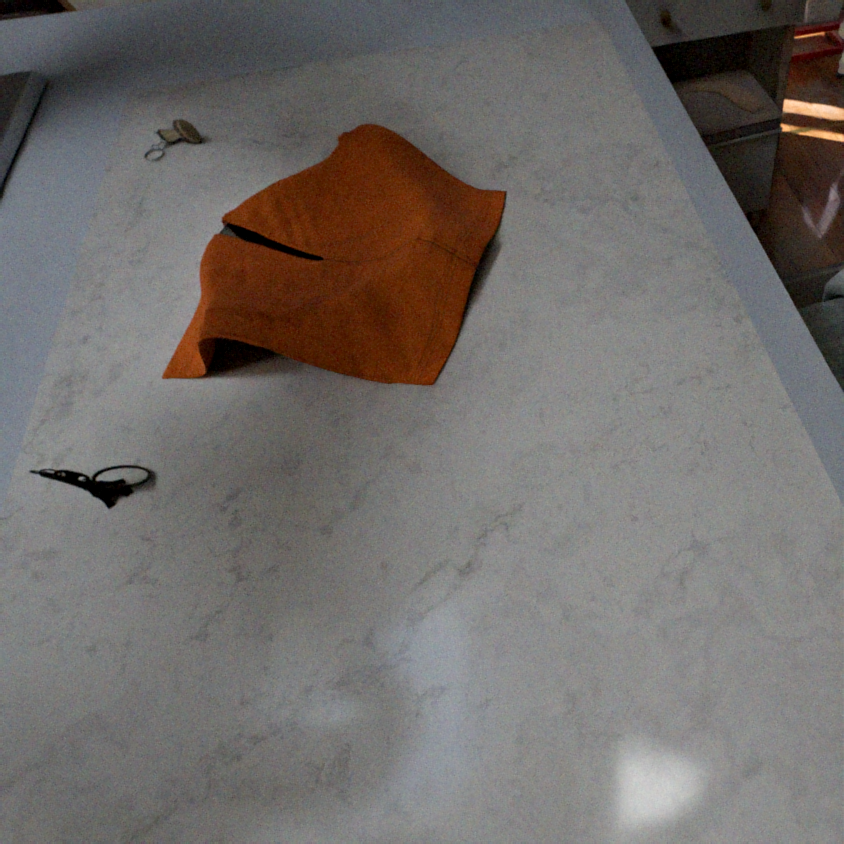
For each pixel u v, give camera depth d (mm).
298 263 470
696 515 382
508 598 352
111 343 447
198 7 722
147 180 548
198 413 416
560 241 515
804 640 343
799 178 1959
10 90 595
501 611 348
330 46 680
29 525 371
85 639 336
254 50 672
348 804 297
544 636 341
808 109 2173
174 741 310
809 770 308
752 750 313
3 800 295
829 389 438
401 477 393
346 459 399
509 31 706
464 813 296
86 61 654
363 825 292
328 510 380
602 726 317
